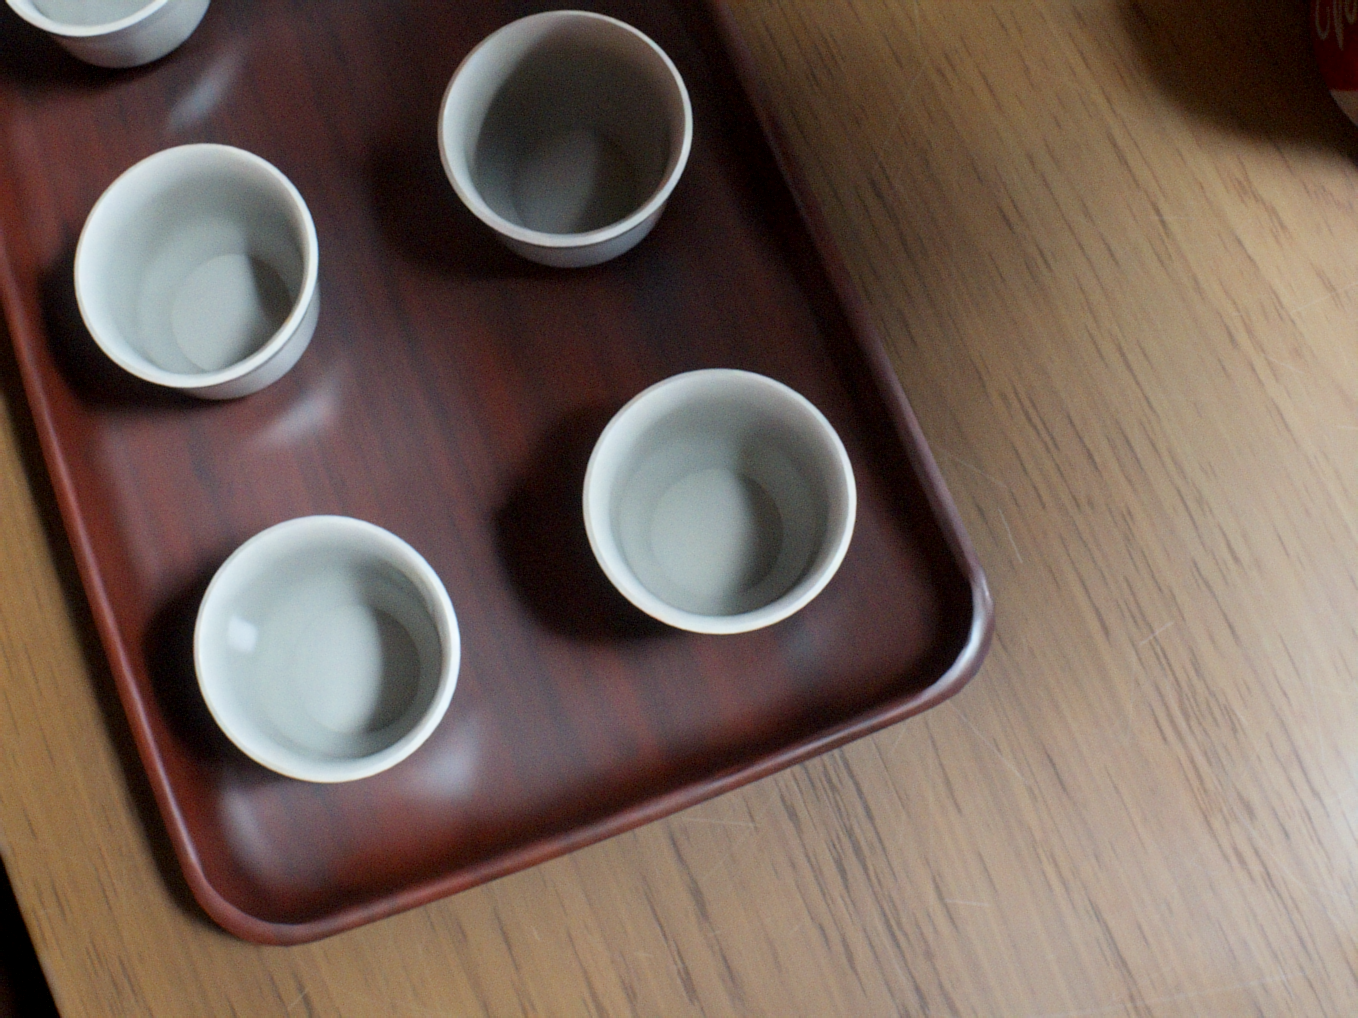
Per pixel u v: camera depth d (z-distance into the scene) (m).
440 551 0.378
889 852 0.363
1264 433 0.400
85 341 0.391
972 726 0.374
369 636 0.365
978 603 0.362
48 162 0.408
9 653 0.370
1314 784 0.370
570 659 0.371
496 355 0.395
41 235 0.398
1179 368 0.405
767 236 0.405
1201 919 0.359
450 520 0.381
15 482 0.385
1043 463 0.396
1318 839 0.365
